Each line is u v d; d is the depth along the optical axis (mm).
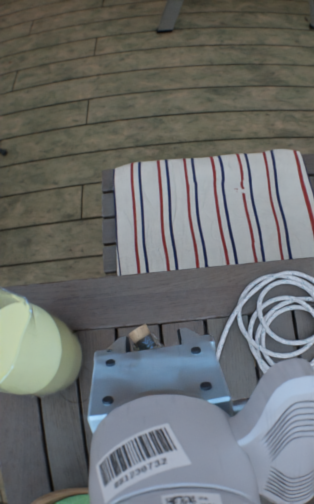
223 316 590
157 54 1653
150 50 1658
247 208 953
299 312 603
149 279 593
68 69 1587
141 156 1480
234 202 955
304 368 166
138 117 1536
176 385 204
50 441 505
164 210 930
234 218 941
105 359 230
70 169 1436
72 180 1423
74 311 566
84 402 529
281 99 1634
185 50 1675
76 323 561
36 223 1359
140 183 921
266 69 1683
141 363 225
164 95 1579
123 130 1509
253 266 616
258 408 165
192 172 945
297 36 1784
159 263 888
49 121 1493
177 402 164
